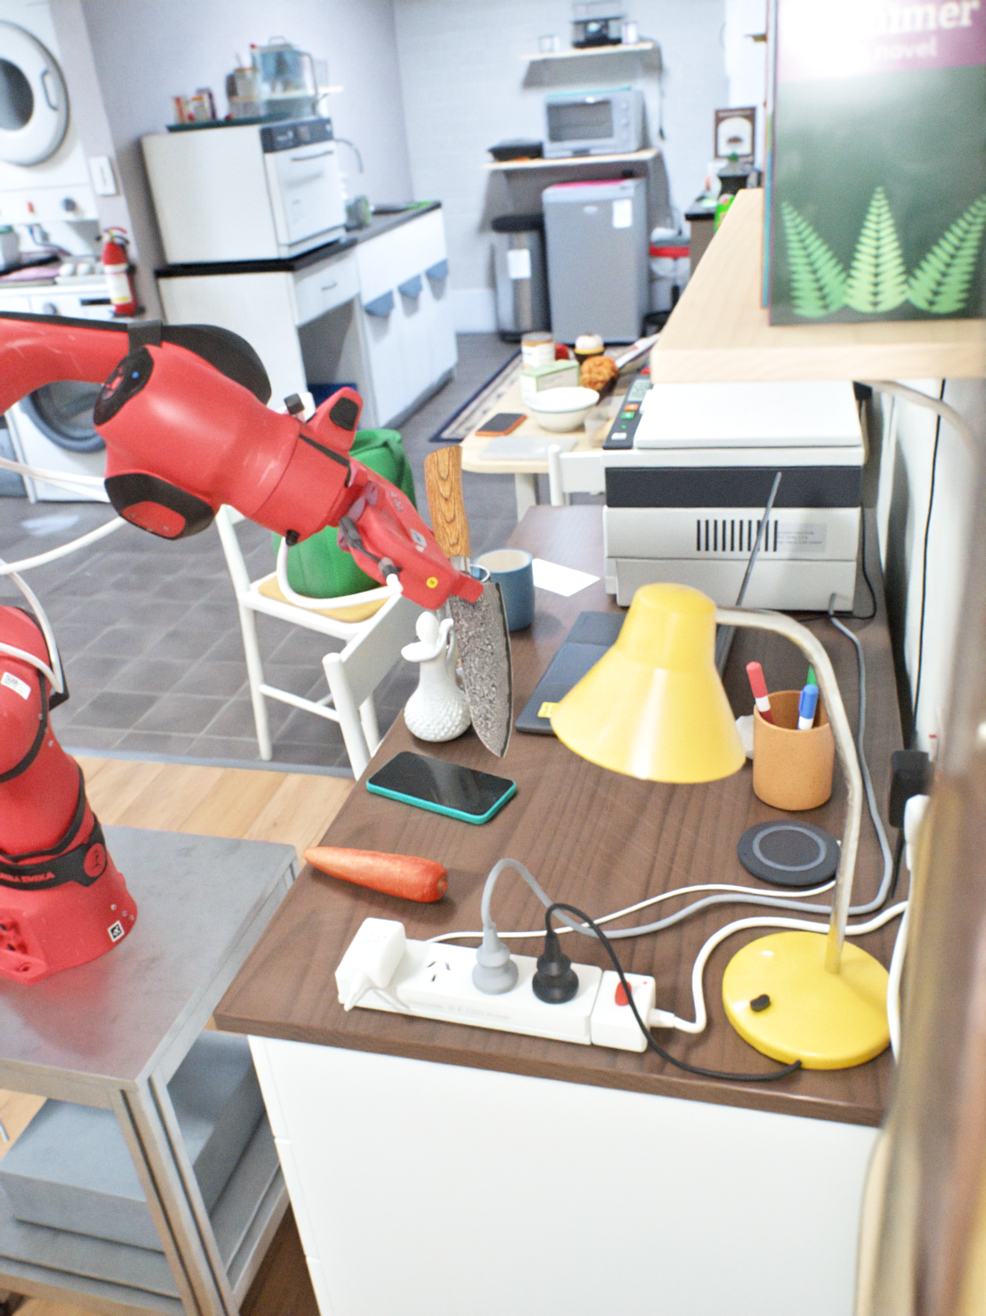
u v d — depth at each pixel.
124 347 0.916
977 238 0.566
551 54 5.825
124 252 3.912
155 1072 1.141
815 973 0.870
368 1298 1.092
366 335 4.606
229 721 2.839
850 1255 0.883
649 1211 0.920
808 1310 0.929
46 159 3.965
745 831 1.068
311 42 5.172
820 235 0.584
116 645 3.299
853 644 1.394
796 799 1.092
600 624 1.477
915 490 1.384
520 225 6.168
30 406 4.314
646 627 0.648
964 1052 0.209
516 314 6.421
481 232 6.585
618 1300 0.989
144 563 3.872
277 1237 1.546
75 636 3.381
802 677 1.332
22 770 1.114
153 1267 1.360
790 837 1.052
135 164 3.875
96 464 4.416
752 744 1.167
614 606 1.550
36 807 1.181
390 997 0.898
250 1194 1.439
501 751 0.869
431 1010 0.891
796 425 1.407
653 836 1.085
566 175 6.316
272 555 3.835
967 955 0.210
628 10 5.850
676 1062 0.825
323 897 1.046
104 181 3.796
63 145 3.920
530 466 2.122
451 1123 0.931
